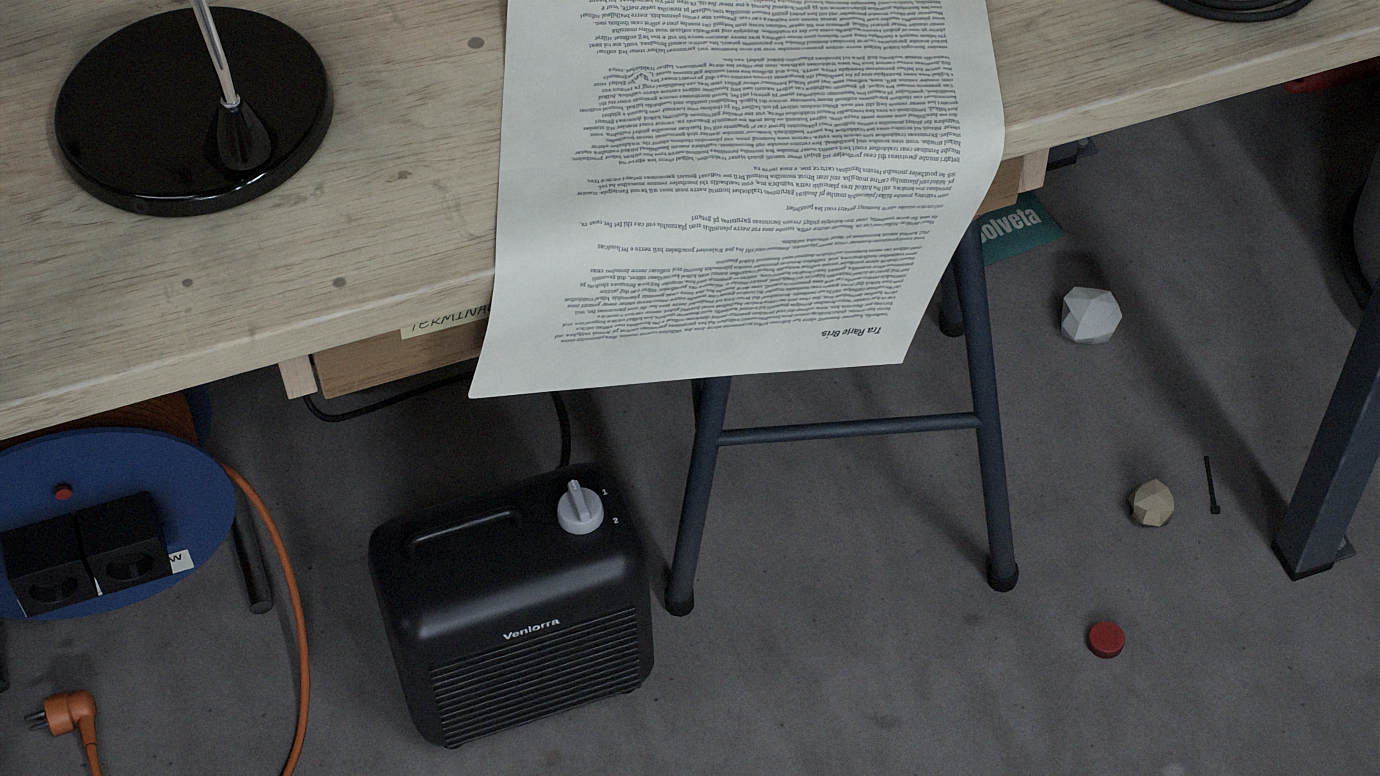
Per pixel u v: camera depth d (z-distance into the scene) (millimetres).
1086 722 1817
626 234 1136
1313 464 1794
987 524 1839
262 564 1915
